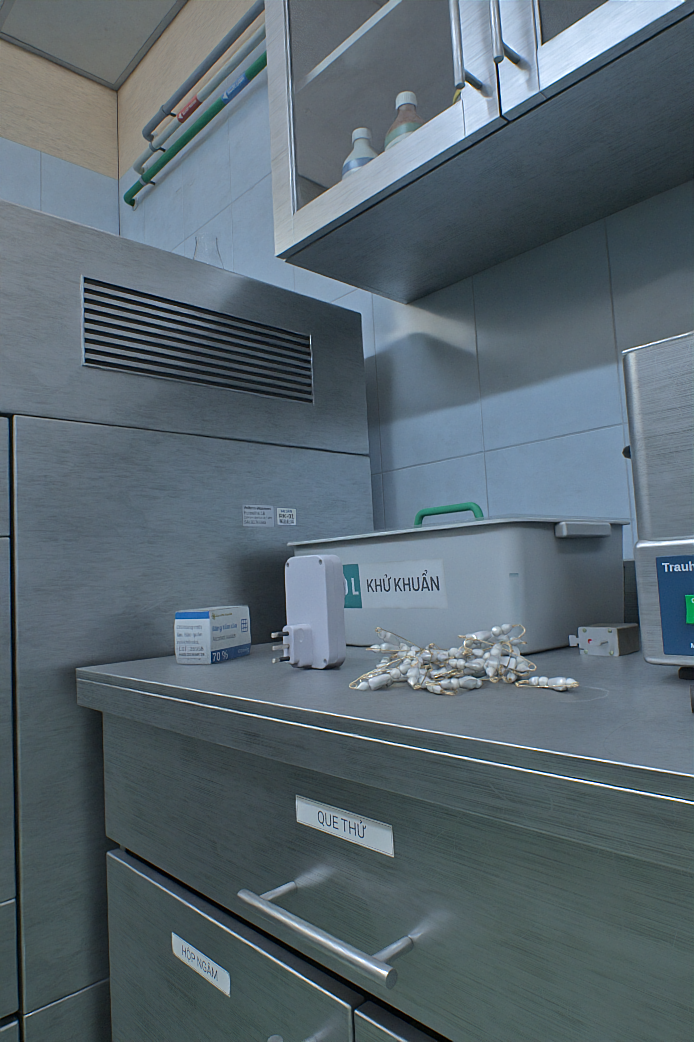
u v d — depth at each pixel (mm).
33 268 865
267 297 1128
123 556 913
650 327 963
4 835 783
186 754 685
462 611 771
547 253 1087
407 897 463
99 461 902
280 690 587
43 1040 787
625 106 766
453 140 826
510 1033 401
